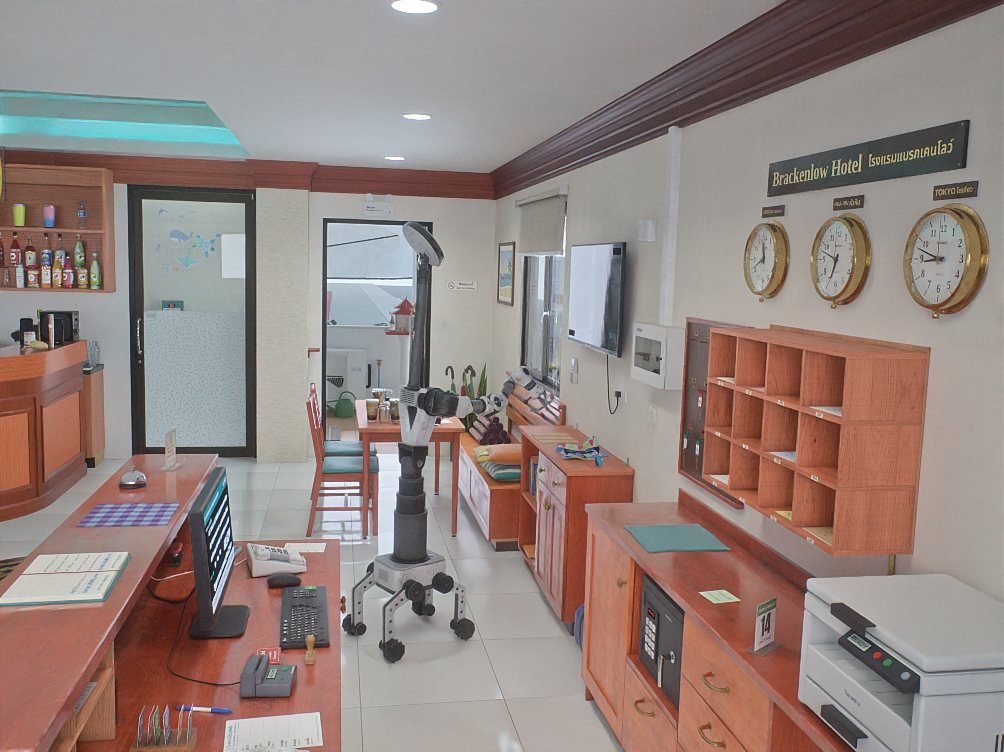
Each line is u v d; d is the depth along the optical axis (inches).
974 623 69.24
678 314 150.20
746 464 110.11
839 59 100.92
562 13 116.32
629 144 173.74
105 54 148.21
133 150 289.81
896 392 86.02
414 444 165.29
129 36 135.49
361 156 281.46
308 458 323.18
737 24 119.02
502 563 215.53
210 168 305.88
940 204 85.02
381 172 315.34
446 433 231.70
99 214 302.41
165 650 94.60
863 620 69.18
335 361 414.68
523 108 187.21
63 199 299.87
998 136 77.62
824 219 105.31
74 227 301.51
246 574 118.04
